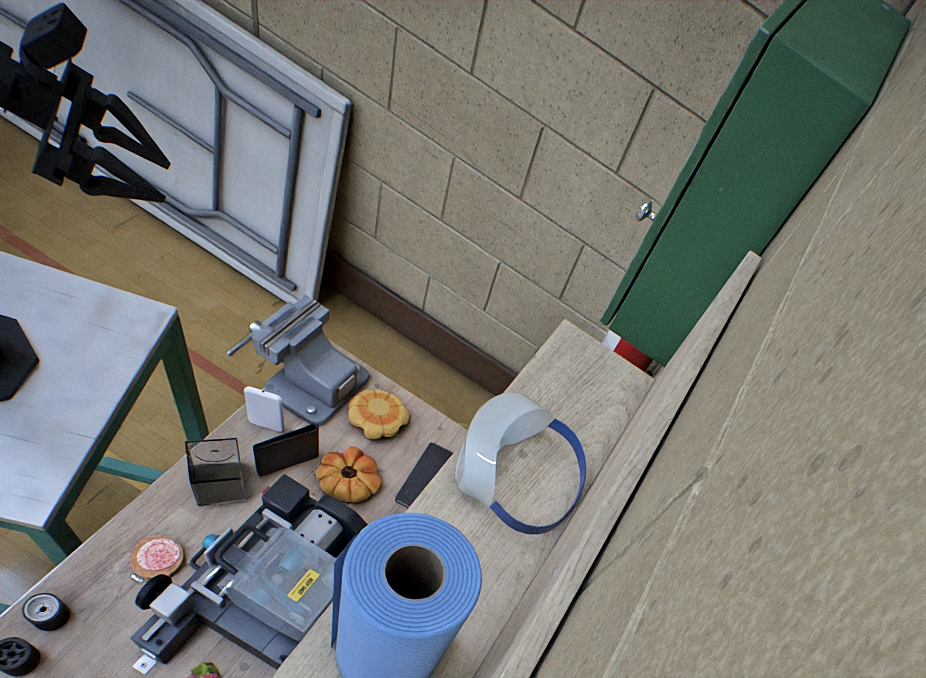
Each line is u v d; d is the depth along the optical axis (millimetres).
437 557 470
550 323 2072
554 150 1631
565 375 904
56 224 2100
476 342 2289
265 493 982
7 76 585
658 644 221
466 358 2346
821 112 694
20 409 965
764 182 774
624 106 1478
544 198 1746
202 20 1753
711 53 1324
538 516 785
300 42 1713
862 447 161
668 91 1413
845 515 147
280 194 2019
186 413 1363
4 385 963
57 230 2092
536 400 865
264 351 1072
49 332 1033
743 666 148
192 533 1003
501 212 1840
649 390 944
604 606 355
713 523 251
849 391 196
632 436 663
